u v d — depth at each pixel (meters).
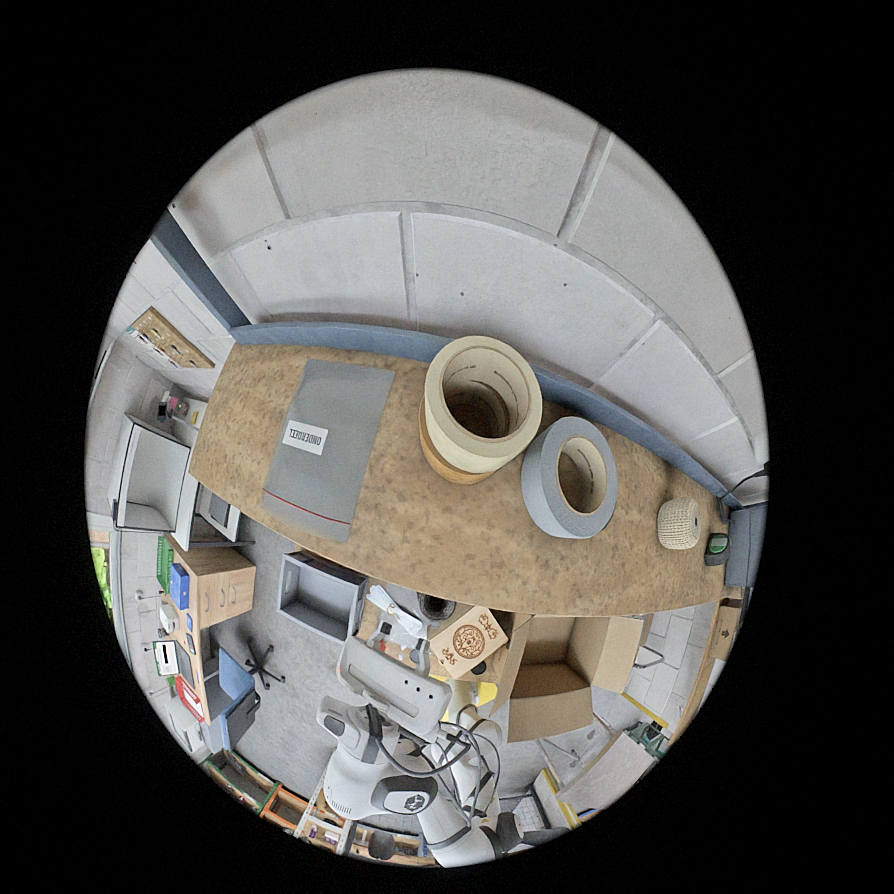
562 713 0.389
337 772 0.141
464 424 0.263
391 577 0.230
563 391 0.240
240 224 0.134
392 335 0.245
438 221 0.156
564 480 0.249
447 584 0.228
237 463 0.258
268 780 0.842
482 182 0.108
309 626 0.574
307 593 0.700
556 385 0.236
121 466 0.404
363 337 0.258
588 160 0.053
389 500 0.247
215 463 0.259
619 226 0.085
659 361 0.175
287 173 0.094
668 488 0.241
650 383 0.215
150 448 0.763
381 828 0.813
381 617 0.692
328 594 0.702
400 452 0.257
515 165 0.084
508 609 0.221
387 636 0.678
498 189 0.110
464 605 0.651
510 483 0.249
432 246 0.185
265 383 0.282
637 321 0.155
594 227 0.101
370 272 0.231
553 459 0.203
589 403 0.236
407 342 0.251
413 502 0.246
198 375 0.691
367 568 0.232
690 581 0.201
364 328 0.245
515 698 0.451
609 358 0.227
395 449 0.258
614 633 0.451
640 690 0.684
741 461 0.151
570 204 0.097
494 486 0.249
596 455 0.209
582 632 0.592
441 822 0.136
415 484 0.250
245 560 1.500
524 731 0.370
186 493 0.879
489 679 0.635
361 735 0.179
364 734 0.181
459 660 0.562
